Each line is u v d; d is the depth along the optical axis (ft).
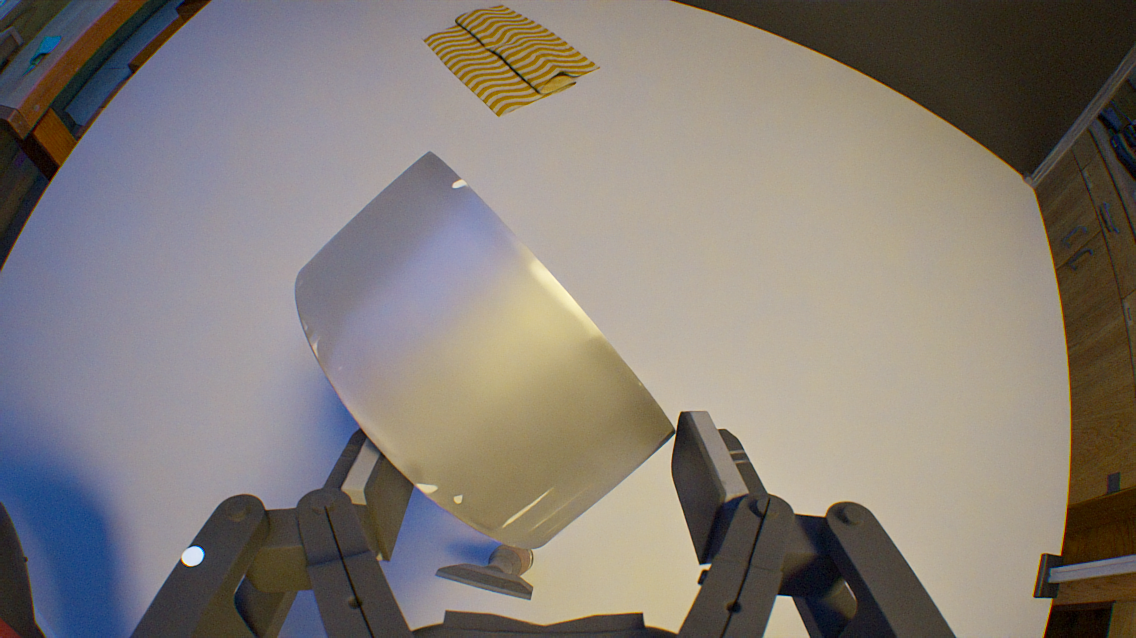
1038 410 1.358
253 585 0.260
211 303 1.504
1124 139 2.056
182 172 1.786
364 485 0.308
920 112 2.081
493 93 1.917
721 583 0.214
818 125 1.927
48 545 1.006
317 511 0.269
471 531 1.241
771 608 0.194
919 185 1.823
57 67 1.949
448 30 2.137
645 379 1.430
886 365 1.453
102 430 1.266
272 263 1.574
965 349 1.480
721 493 0.310
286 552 0.259
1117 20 0.755
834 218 1.702
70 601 0.927
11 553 0.295
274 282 1.542
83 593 0.963
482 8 2.187
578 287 1.549
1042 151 1.741
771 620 1.126
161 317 1.475
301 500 0.280
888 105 2.064
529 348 0.323
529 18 2.178
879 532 0.250
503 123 1.845
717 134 1.854
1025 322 1.539
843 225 1.690
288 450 1.308
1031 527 1.145
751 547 0.256
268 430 1.329
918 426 1.359
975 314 1.547
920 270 1.622
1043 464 1.254
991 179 1.917
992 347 1.485
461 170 1.740
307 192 1.705
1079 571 0.836
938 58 1.790
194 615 0.172
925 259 1.646
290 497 1.249
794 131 1.895
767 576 0.215
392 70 2.008
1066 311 2.906
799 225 1.678
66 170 1.897
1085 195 2.655
